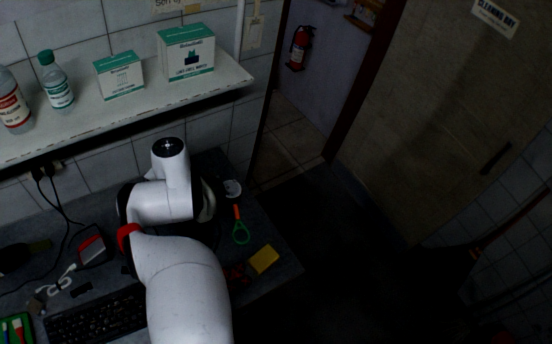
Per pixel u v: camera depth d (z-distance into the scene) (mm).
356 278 1523
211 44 654
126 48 725
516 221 881
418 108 1219
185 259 354
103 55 710
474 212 1177
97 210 1024
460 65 932
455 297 1317
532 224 817
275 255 869
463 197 1058
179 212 567
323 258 1632
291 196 1942
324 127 2277
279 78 2626
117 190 1081
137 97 662
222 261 892
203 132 1110
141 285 825
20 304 785
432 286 1371
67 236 954
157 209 563
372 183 1673
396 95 1329
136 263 405
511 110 746
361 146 1690
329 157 2084
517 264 901
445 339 1147
